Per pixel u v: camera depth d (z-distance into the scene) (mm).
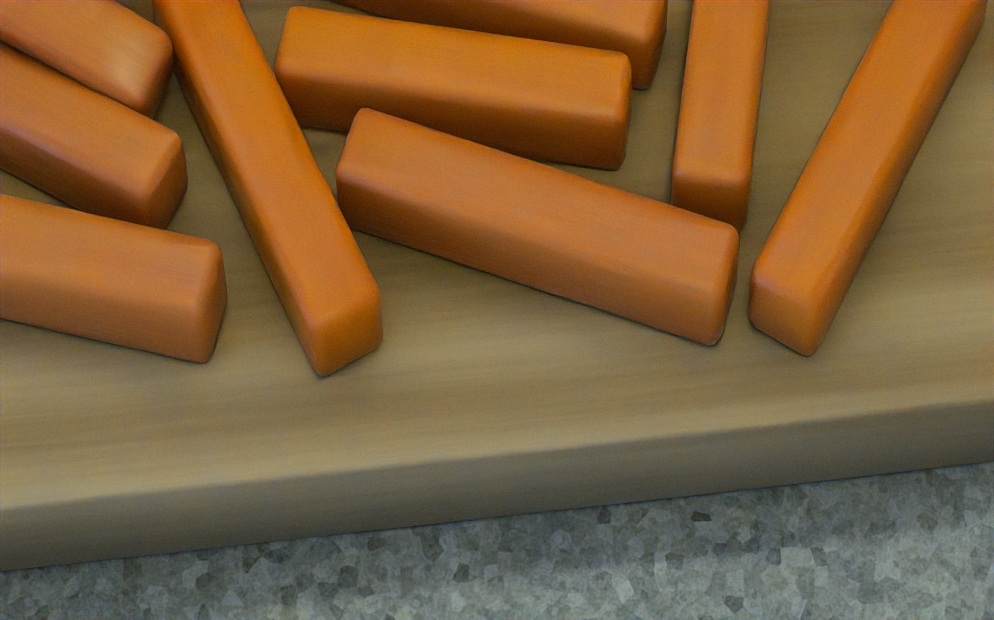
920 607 457
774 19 491
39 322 461
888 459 464
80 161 465
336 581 460
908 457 464
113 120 468
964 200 473
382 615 457
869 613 456
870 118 465
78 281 454
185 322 452
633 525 464
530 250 458
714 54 472
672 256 454
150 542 460
